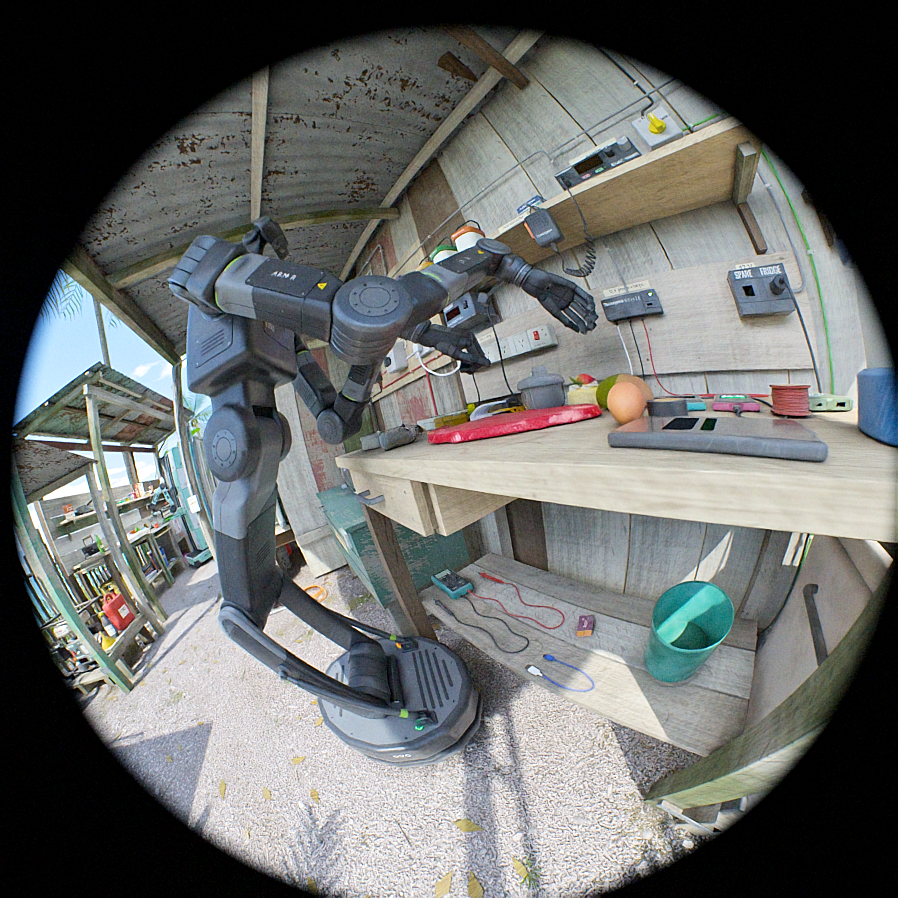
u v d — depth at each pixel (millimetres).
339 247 1165
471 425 411
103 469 664
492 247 359
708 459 100
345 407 588
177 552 2084
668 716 213
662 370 457
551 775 314
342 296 230
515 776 342
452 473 281
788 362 168
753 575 305
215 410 328
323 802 222
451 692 554
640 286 402
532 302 696
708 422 127
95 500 511
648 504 126
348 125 259
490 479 236
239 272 172
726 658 238
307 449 1763
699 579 481
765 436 69
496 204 576
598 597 682
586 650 511
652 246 326
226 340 266
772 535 245
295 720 545
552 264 577
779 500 53
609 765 277
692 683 248
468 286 365
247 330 280
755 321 203
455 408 1178
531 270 377
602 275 483
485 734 532
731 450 90
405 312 262
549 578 862
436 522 448
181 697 398
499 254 364
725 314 259
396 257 1137
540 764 364
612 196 236
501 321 821
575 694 387
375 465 473
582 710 521
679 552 541
